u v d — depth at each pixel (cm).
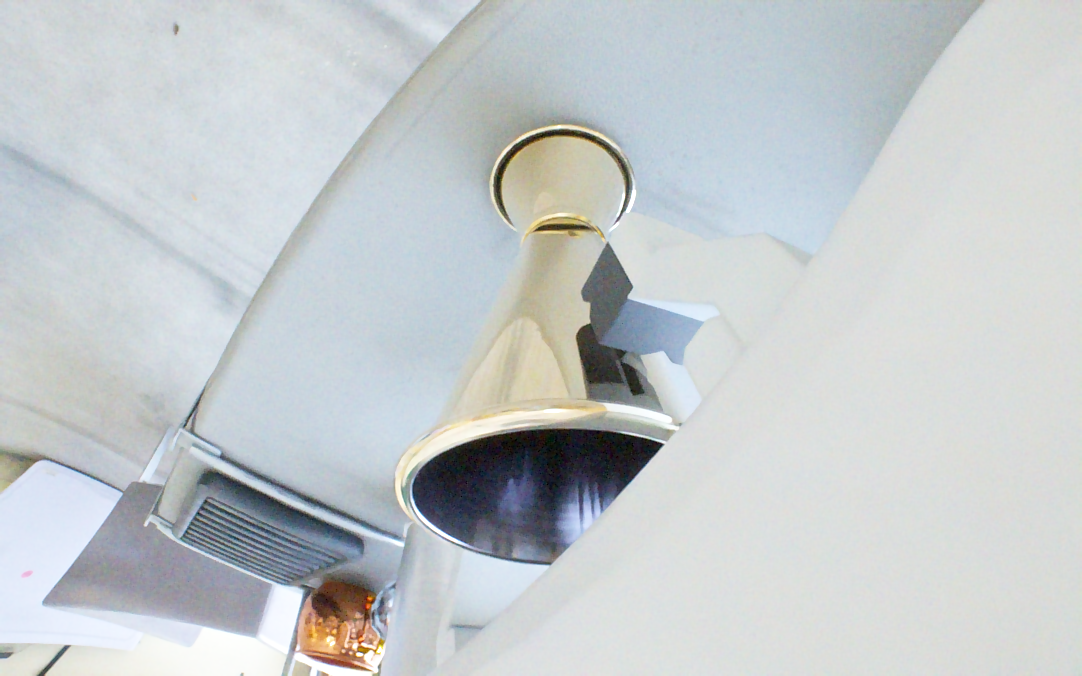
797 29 12.2
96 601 98.4
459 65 13.7
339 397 24.3
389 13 69.9
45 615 163.6
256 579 108.7
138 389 141.3
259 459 29.1
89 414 156.1
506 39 13.2
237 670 200.4
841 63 12.7
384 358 22.3
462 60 13.6
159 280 109.0
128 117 79.0
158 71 73.1
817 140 14.7
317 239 18.1
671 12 12.3
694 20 12.4
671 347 6.6
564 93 14.3
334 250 18.4
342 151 87.9
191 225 98.1
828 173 15.5
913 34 11.8
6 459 185.7
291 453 28.2
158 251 102.8
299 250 18.5
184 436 27.5
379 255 18.6
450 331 21.1
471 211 17.3
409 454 6.1
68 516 182.0
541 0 12.3
